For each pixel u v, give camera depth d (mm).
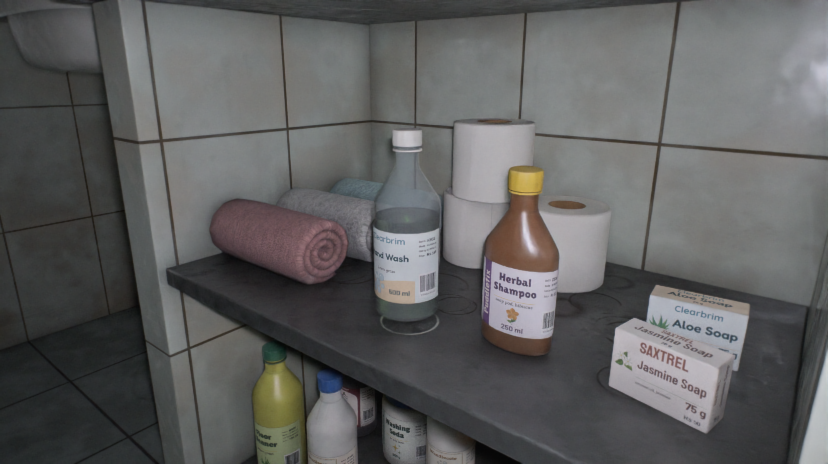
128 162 673
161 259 691
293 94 811
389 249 527
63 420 1052
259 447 791
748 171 603
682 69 623
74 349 1321
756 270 620
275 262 642
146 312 743
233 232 689
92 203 1420
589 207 635
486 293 496
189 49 670
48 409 1086
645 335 411
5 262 1289
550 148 750
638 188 685
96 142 1401
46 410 1082
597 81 688
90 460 944
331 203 743
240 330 811
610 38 667
